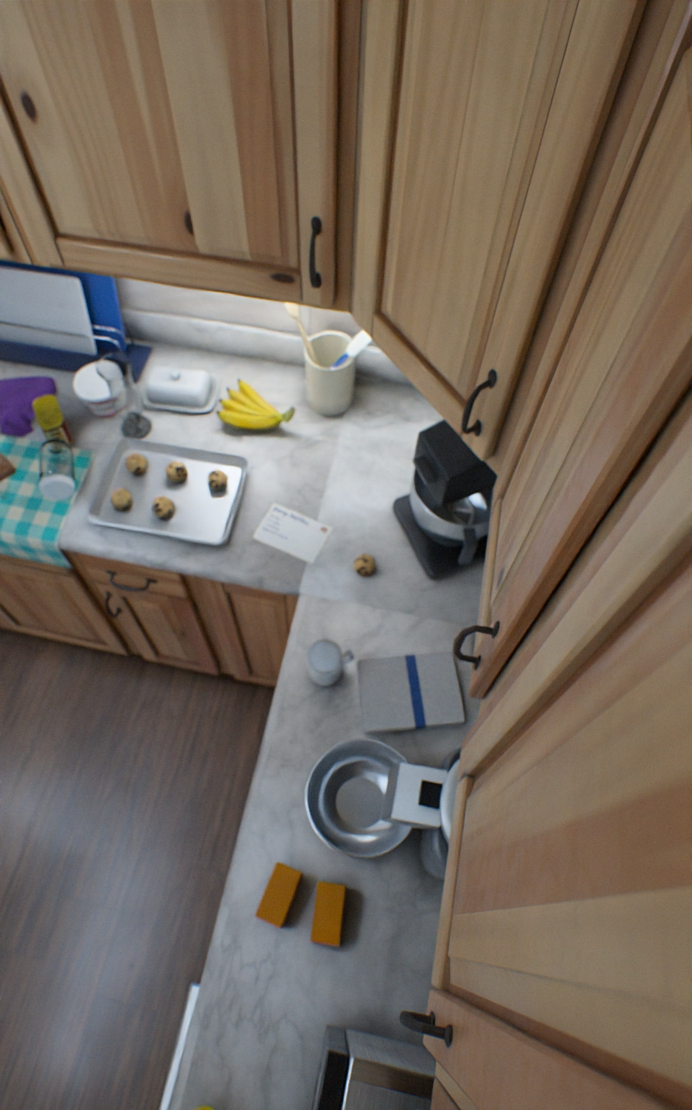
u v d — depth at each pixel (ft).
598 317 1.793
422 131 2.623
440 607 4.842
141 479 5.317
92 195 3.604
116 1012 6.243
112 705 7.568
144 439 5.498
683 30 1.490
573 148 2.076
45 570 5.785
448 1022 1.956
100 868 6.805
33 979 6.357
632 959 0.889
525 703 1.792
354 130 3.090
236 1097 3.546
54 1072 6.027
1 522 5.135
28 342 5.866
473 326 2.969
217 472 5.190
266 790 4.265
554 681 1.595
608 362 1.605
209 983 3.785
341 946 3.872
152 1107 5.918
